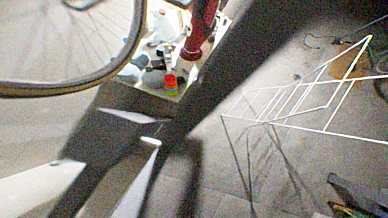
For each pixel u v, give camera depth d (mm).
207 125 1759
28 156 746
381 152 2089
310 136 1951
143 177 250
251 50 75
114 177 1026
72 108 832
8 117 549
